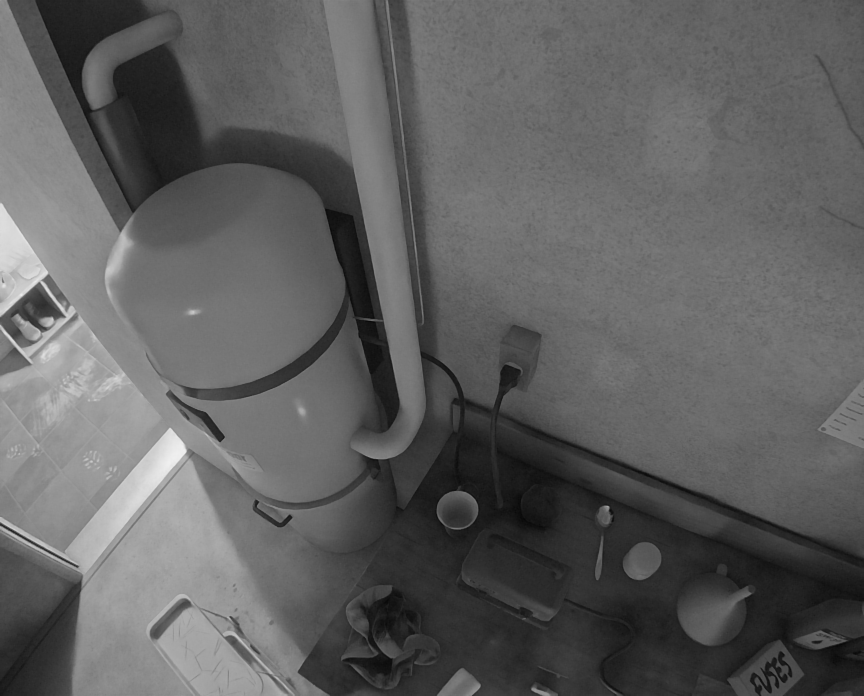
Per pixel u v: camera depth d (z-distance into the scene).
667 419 0.770
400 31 0.532
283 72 0.668
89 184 0.694
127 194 0.746
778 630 0.748
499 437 1.050
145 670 1.539
